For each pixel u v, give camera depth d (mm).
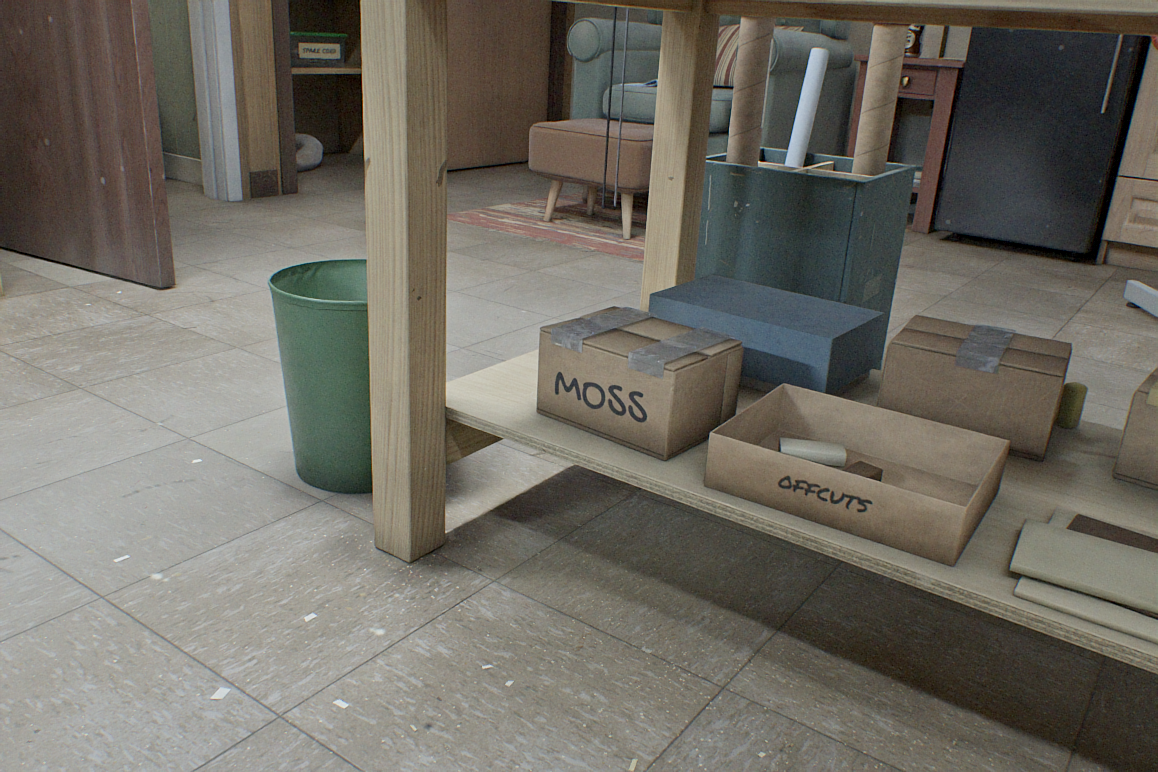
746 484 946
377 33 959
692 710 933
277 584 1095
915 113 3702
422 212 1020
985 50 3014
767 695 960
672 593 1125
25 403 1537
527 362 1301
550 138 3016
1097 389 1906
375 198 1022
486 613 1065
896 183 1618
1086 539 877
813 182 1507
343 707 907
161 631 1001
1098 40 2832
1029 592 808
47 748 837
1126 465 1040
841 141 3583
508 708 920
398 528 1145
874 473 976
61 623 1004
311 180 3706
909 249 3113
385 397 1097
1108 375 1994
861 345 1250
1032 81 2960
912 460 1041
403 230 1010
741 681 979
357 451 1285
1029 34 2932
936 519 847
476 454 1454
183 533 1189
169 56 3390
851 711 945
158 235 2134
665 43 1420
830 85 3365
